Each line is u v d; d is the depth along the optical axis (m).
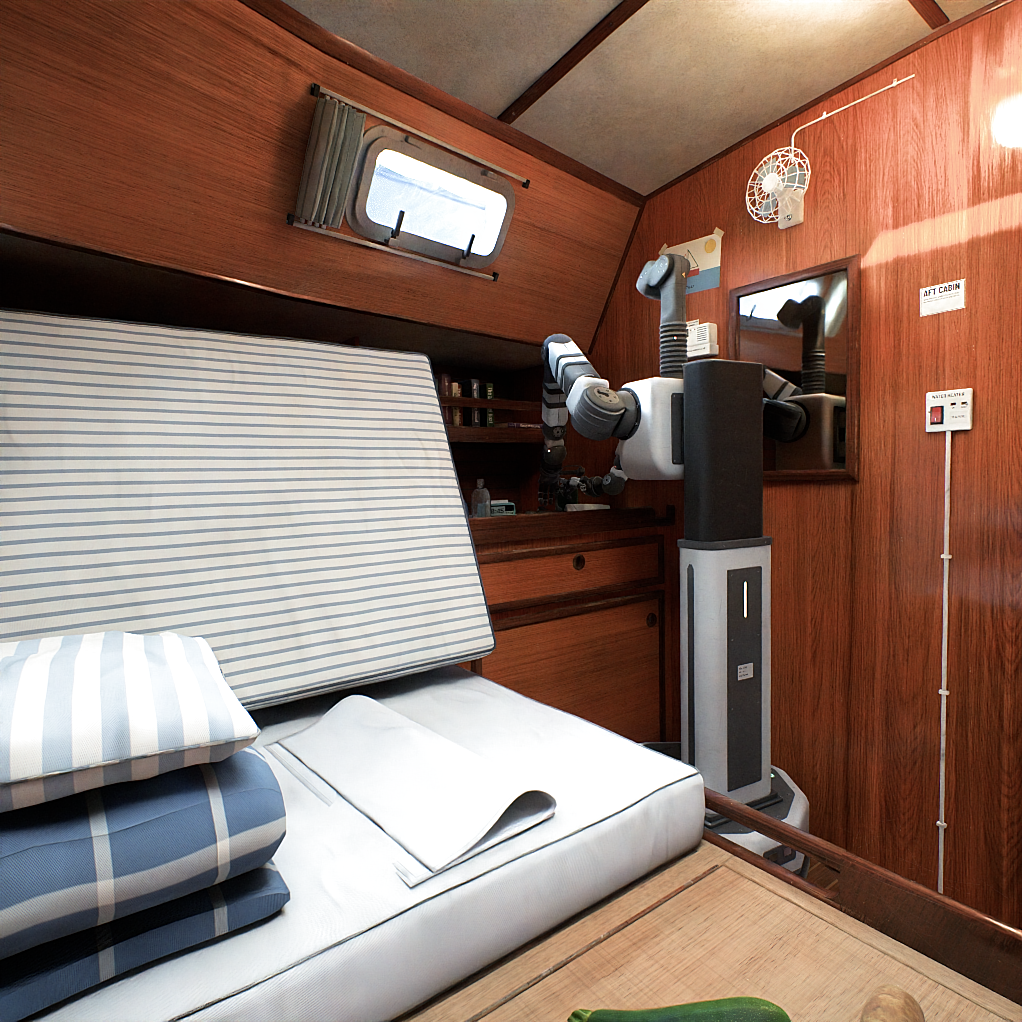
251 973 0.558
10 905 0.478
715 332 1.819
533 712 1.134
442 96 1.441
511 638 1.624
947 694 1.402
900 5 1.278
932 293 1.394
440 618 1.260
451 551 1.327
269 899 0.605
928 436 1.415
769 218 1.619
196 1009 0.524
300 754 0.973
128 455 1.038
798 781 1.703
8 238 1.091
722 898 0.813
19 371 0.993
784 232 1.655
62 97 1.016
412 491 1.320
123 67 1.050
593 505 2.034
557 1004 0.656
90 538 0.970
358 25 1.229
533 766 0.917
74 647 0.689
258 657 1.050
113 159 1.105
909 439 1.446
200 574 1.041
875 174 1.474
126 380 1.078
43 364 1.015
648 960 0.712
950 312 1.369
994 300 1.307
